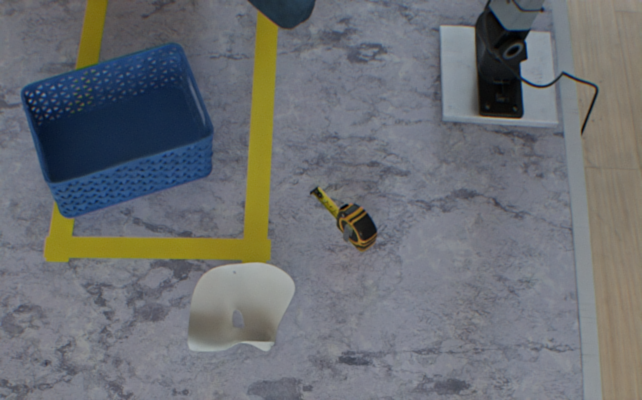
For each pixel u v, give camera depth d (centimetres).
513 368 178.8
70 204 183.5
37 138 185.6
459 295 183.1
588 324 181.9
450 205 189.0
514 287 183.8
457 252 185.9
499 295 183.2
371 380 177.8
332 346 179.8
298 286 183.4
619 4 316.9
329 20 202.6
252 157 191.9
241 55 199.6
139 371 178.0
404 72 198.6
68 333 180.2
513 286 183.8
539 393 177.3
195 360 178.7
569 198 189.9
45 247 185.6
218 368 178.3
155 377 177.7
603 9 316.1
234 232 186.8
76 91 188.8
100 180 180.0
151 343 179.7
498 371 178.6
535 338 180.6
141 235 186.5
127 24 202.0
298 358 179.0
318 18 202.7
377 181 190.5
